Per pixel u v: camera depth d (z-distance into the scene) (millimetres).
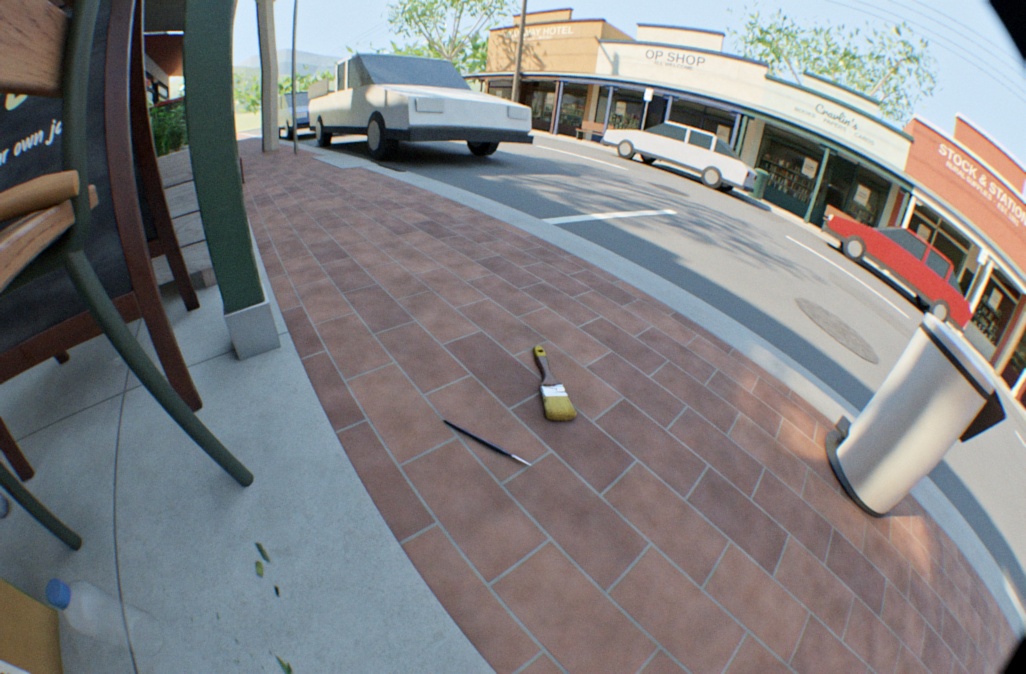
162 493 401
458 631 334
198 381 610
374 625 329
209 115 394
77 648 145
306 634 303
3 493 235
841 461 502
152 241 610
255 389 616
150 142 458
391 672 284
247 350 674
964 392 189
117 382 562
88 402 496
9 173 170
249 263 591
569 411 631
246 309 628
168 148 832
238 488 446
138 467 422
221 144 437
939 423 245
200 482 437
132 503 368
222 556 355
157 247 629
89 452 407
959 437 208
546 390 671
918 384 307
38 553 211
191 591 301
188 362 650
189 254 816
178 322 767
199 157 424
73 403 479
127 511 354
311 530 418
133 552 308
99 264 358
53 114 195
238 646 265
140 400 538
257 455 501
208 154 431
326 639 303
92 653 156
